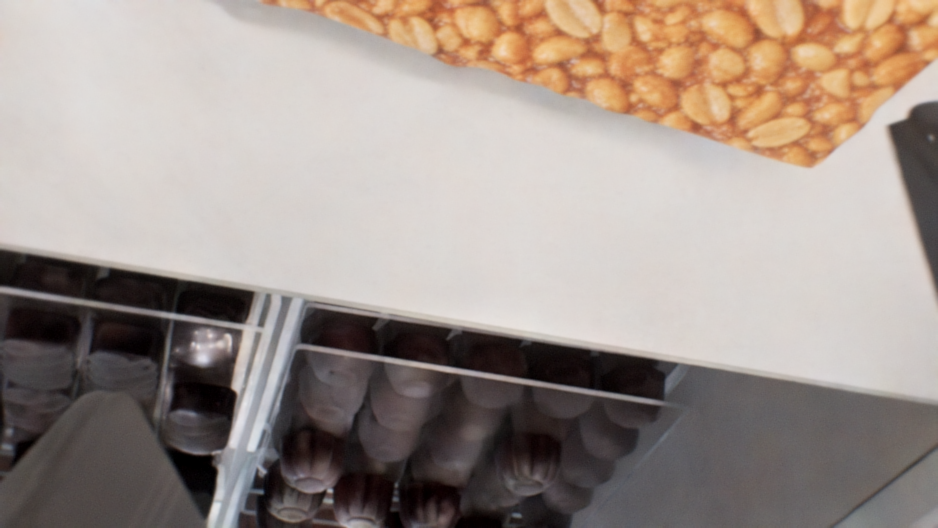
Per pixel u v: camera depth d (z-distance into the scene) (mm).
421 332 522
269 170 250
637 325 295
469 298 287
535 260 274
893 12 193
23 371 480
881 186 251
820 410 462
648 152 244
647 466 615
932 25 195
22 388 499
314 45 221
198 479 579
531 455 541
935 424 391
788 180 250
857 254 270
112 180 254
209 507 591
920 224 62
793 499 470
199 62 225
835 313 290
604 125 237
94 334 480
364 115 236
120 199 259
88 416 68
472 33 198
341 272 279
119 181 254
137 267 280
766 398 505
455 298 287
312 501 572
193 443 529
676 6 193
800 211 258
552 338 302
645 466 618
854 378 314
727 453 531
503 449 546
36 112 237
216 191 256
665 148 242
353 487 577
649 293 284
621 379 539
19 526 58
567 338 302
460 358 535
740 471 516
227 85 230
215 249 273
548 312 291
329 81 229
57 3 214
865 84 206
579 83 207
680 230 264
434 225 264
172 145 244
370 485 579
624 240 267
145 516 68
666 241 268
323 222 264
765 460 497
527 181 252
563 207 258
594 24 196
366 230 266
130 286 494
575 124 237
